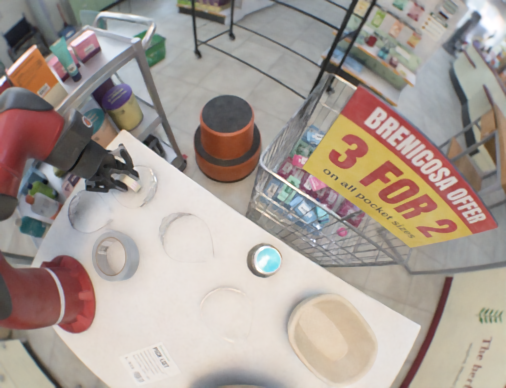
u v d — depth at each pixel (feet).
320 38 6.780
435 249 4.565
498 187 1.547
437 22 2.972
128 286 1.257
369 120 0.732
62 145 0.707
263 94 5.178
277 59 5.802
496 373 1.148
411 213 0.991
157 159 1.596
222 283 1.387
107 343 1.064
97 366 0.961
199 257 1.419
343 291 1.486
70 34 4.630
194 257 1.413
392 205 1.050
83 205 1.365
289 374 1.220
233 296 1.369
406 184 0.863
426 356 3.204
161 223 1.447
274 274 1.461
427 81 7.629
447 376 2.225
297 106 5.213
